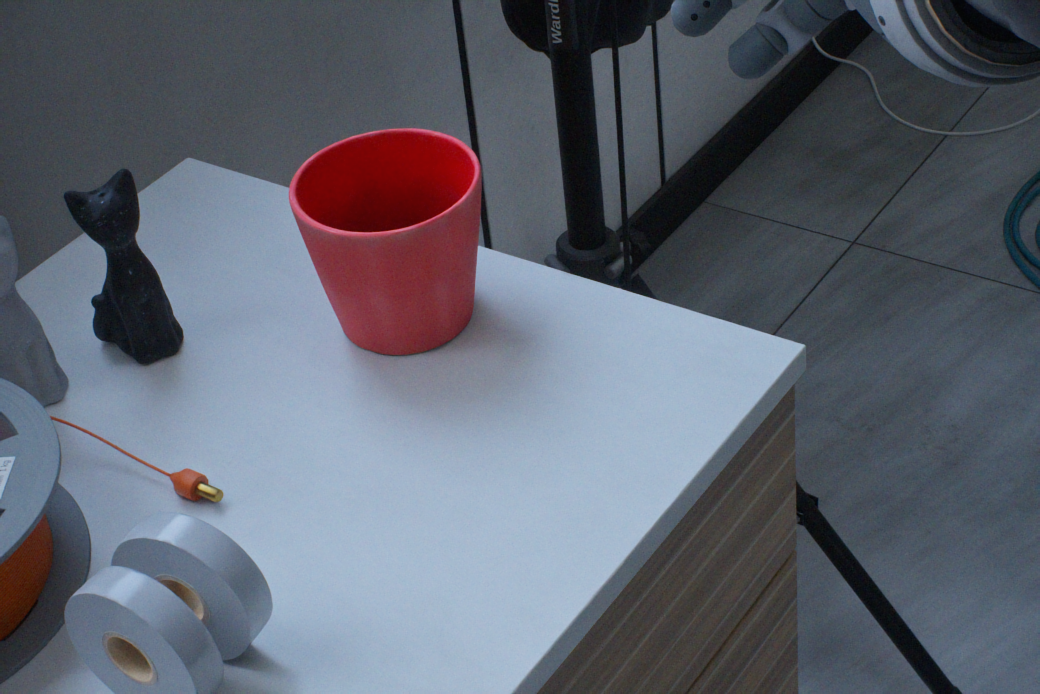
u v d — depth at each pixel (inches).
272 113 62.28
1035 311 81.33
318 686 34.44
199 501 38.82
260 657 35.15
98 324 42.79
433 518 37.75
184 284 45.15
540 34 58.85
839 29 98.14
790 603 45.33
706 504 39.30
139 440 40.59
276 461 39.61
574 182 60.00
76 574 37.19
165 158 58.55
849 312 82.49
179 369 42.48
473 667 34.46
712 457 38.49
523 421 39.90
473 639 35.01
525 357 41.65
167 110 58.02
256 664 35.02
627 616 37.52
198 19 58.04
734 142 91.36
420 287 40.55
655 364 41.02
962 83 27.85
